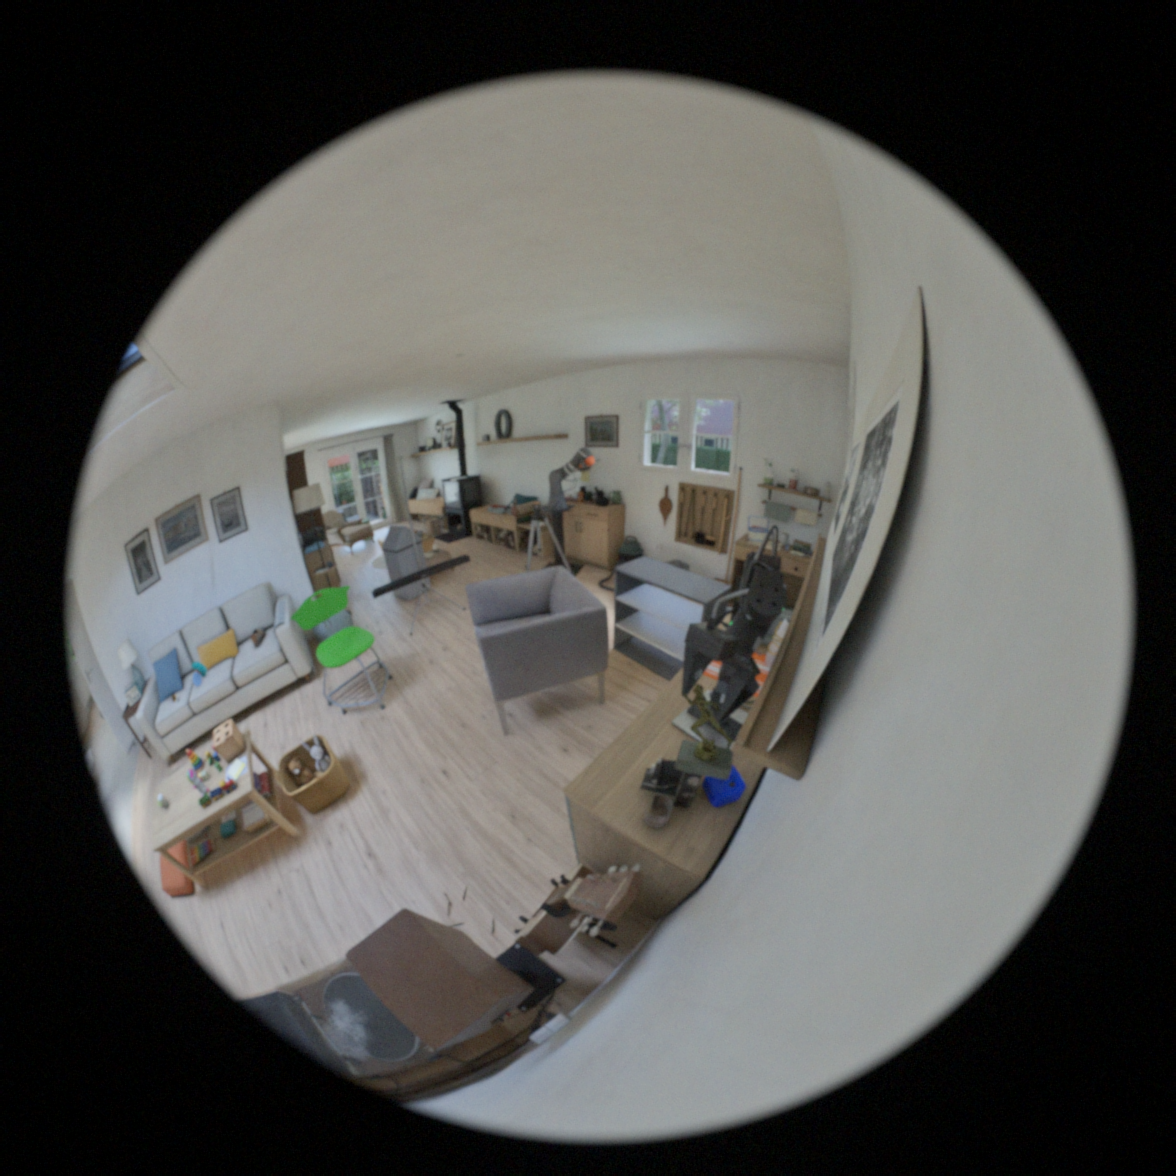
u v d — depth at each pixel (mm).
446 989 219
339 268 480
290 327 689
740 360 2312
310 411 2443
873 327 326
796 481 2421
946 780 56
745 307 1250
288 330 703
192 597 1343
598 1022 215
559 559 3928
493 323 1619
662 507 3506
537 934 521
